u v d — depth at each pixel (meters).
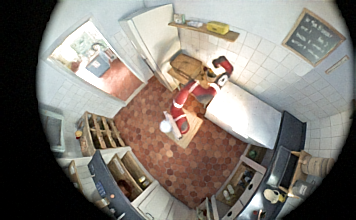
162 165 1.171
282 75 0.650
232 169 1.080
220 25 0.631
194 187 0.924
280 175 0.412
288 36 0.399
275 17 0.389
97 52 2.306
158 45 1.059
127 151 1.170
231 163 1.153
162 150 1.348
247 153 1.134
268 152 1.024
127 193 0.491
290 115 0.807
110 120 1.468
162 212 0.386
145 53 0.957
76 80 0.664
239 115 0.932
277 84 0.759
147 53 0.980
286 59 0.528
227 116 0.940
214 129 1.570
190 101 1.944
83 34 2.448
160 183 0.944
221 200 0.670
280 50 0.525
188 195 0.821
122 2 0.779
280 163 0.498
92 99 1.025
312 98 0.468
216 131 1.545
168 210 0.453
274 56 0.603
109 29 0.868
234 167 1.099
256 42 0.645
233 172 1.015
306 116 0.615
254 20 0.518
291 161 0.468
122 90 2.191
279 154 0.551
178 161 1.232
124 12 0.911
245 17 0.548
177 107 0.762
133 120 1.687
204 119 1.700
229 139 1.429
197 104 1.897
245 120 0.890
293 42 0.397
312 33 0.246
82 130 0.686
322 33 0.186
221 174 1.048
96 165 0.467
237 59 0.947
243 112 0.948
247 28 0.611
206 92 0.581
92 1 0.420
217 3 0.590
